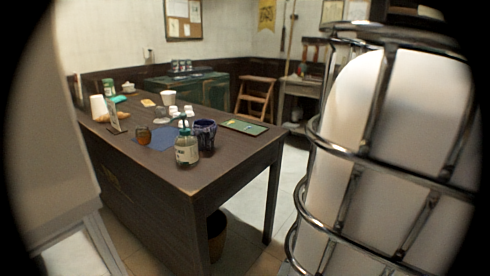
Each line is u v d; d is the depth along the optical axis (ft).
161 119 3.290
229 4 7.397
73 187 1.051
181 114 2.002
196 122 2.432
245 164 2.374
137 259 3.831
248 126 3.165
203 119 2.476
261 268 3.792
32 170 0.862
